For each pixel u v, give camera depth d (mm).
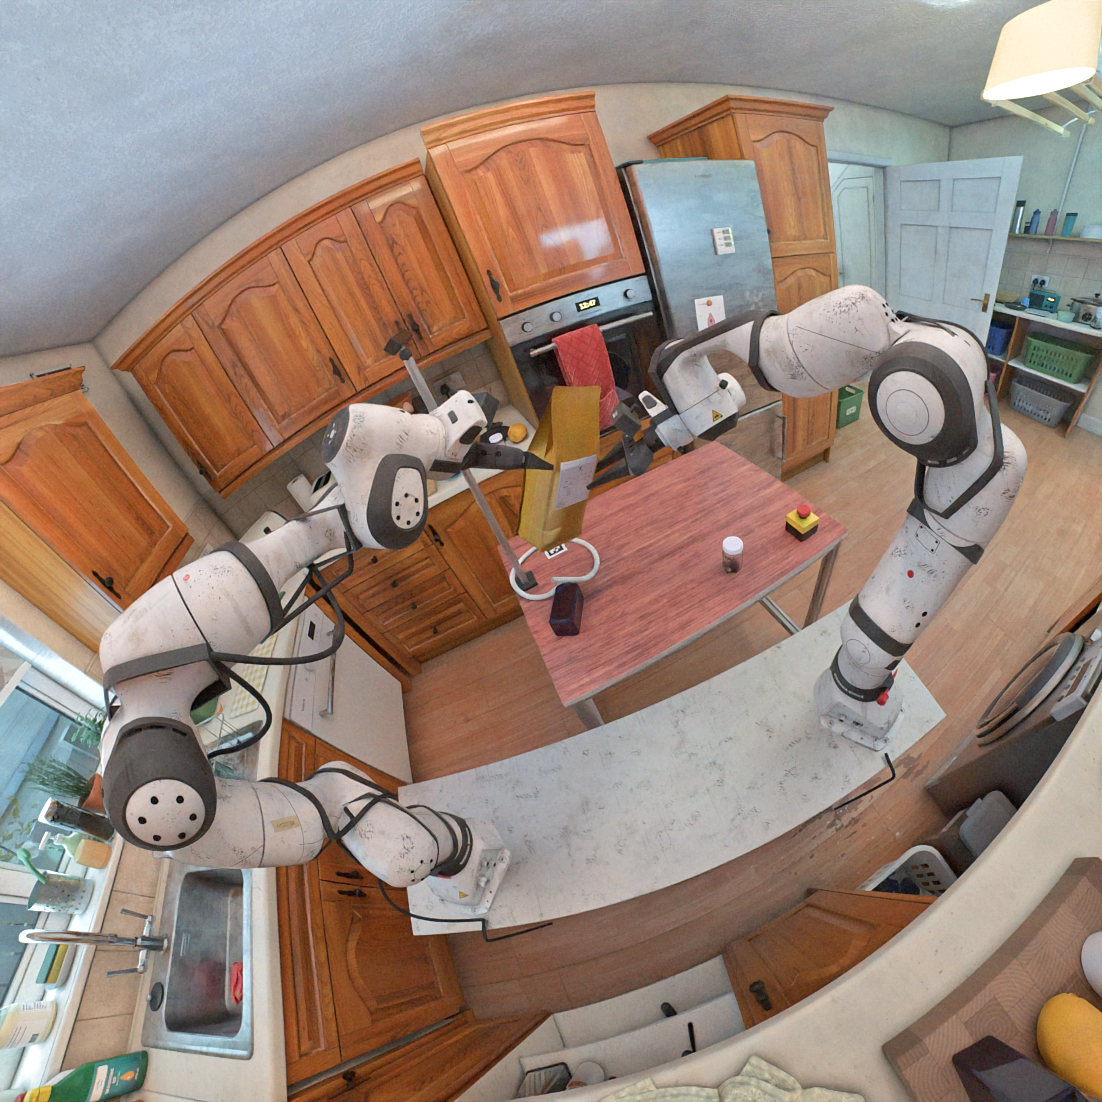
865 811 929
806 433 1942
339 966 544
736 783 625
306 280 1004
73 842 412
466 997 836
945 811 754
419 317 1266
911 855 671
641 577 1024
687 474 1267
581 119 743
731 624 1692
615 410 720
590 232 1035
